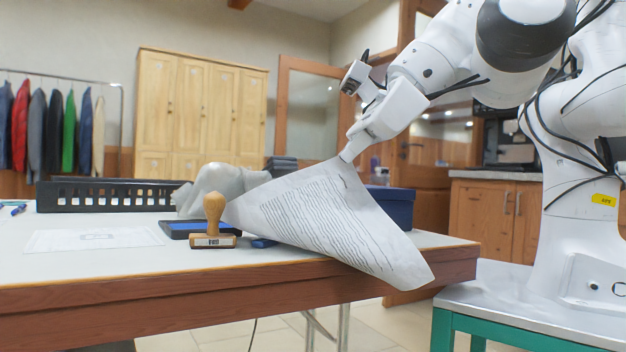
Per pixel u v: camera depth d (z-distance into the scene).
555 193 0.611
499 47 0.396
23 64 3.086
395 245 0.457
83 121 2.884
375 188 0.684
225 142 3.542
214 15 3.909
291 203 0.475
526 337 0.508
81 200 0.727
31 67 3.117
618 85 0.518
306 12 4.376
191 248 0.471
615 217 0.578
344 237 0.456
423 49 0.490
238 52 4.068
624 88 0.510
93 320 0.339
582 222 0.579
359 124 0.511
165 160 3.267
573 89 0.590
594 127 0.566
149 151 3.187
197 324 0.390
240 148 3.615
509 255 1.841
